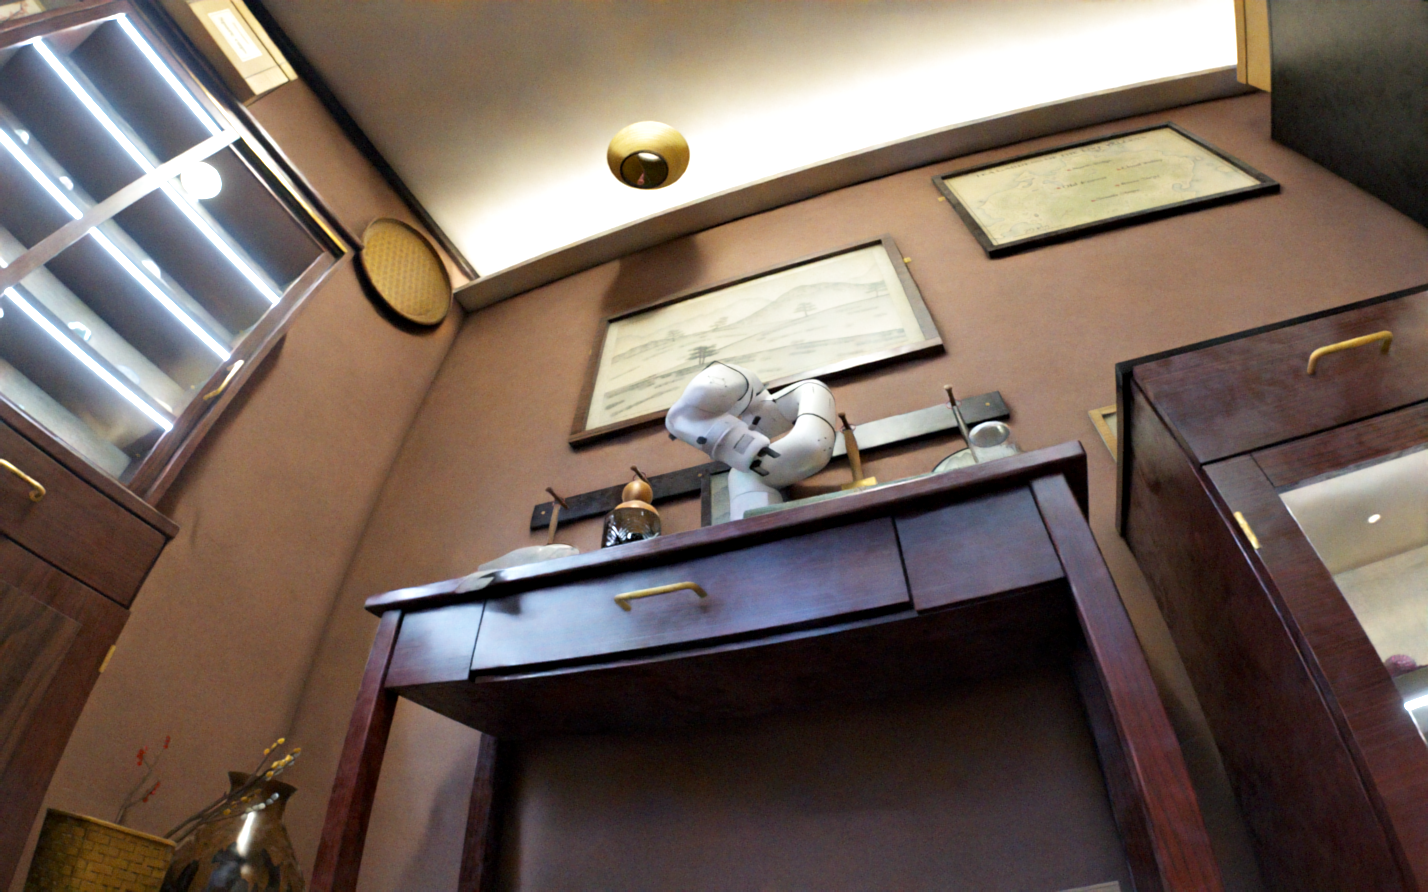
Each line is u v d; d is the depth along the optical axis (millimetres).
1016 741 822
